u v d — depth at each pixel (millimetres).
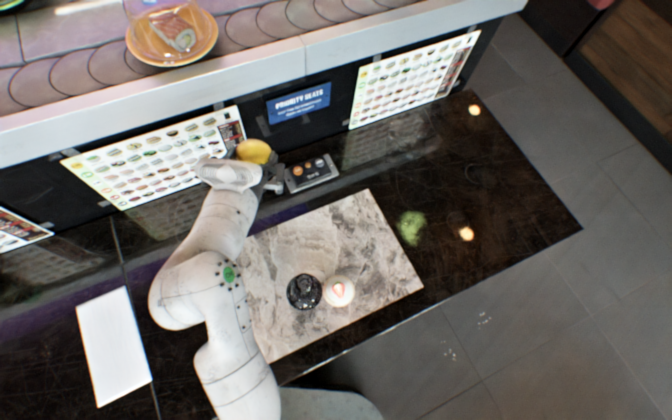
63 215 756
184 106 617
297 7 666
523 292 1537
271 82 659
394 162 919
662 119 1802
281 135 853
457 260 817
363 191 876
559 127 1939
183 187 843
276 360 705
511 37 2223
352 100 856
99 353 690
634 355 1454
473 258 821
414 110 996
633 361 1444
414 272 797
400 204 869
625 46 1832
